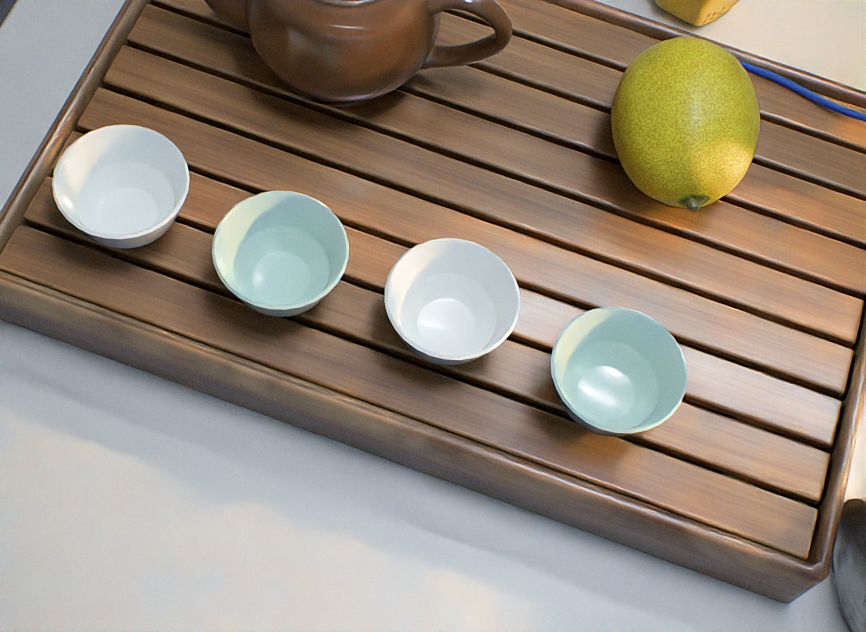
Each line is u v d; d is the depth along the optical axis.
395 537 0.648
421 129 0.700
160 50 0.708
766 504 0.625
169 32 0.712
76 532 0.635
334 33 0.630
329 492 0.655
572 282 0.668
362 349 0.641
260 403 0.654
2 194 0.711
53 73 0.748
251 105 0.697
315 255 0.648
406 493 0.659
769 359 0.659
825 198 0.705
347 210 0.674
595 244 0.679
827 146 0.720
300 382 0.626
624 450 0.630
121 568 0.629
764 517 0.622
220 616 0.624
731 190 0.701
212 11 0.721
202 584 0.629
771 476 0.632
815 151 0.718
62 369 0.671
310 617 0.627
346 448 0.666
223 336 0.637
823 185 0.714
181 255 0.654
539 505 0.645
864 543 0.621
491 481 0.639
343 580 0.637
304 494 0.654
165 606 0.623
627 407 0.634
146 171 0.658
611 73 0.728
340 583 0.636
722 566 0.633
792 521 0.623
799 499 0.668
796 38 0.810
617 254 0.678
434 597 0.637
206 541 0.639
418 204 0.680
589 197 0.692
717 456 0.634
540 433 0.630
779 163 0.712
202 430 0.663
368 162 0.688
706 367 0.654
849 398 0.652
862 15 0.823
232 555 0.637
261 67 0.708
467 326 0.645
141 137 0.644
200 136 0.685
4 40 0.755
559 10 0.744
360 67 0.645
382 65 0.648
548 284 0.666
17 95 0.740
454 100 0.711
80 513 0.639
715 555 0.623
